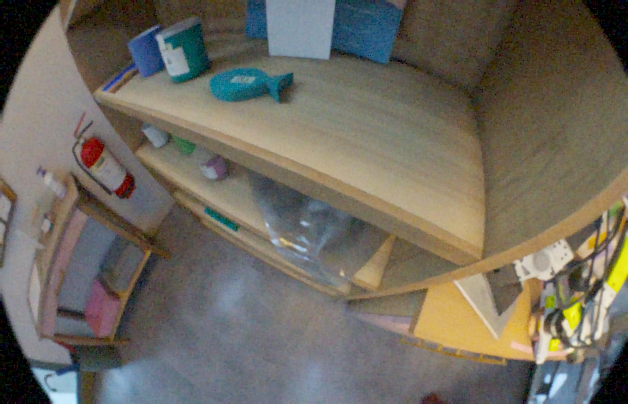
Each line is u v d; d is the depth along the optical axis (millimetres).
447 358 960
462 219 161
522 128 126
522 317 298
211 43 322
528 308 308
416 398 835
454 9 172
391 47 254
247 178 539
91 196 607
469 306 322
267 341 999
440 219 159
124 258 895
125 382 617
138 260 884
